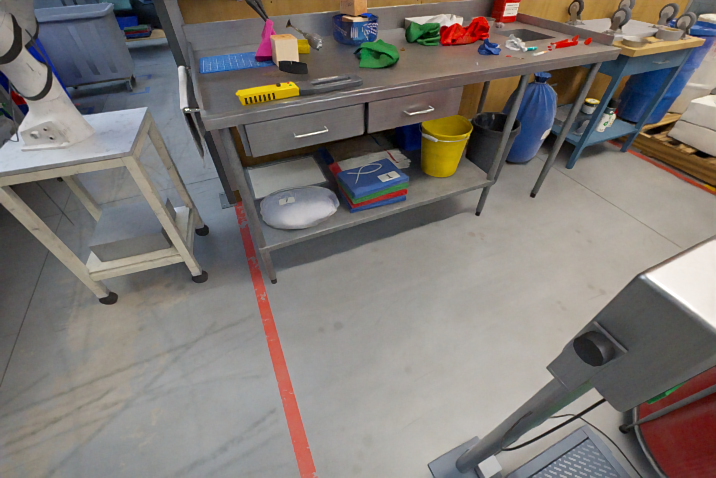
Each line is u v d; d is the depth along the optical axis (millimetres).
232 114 905
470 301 1445
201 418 1102
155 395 1156
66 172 998
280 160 1841
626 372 263
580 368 301
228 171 1801
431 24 1365
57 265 1611
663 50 1750
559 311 1403
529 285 1507
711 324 201
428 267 1591
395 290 1491
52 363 1241
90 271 1300
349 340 1311
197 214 1655
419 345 1294
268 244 1351
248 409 1123
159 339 1316
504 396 1149
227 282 1529
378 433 1067
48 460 1008
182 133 2657
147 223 1362
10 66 868
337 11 1484
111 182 2146
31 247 1705
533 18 1695
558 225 1810
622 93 2479
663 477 914
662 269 233
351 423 1090
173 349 1285
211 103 943
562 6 1979
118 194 2046
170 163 1422
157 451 1030
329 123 1050
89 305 1437
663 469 913
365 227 1806
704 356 207
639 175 2176
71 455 1019
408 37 1417
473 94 2158
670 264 237
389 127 1158
